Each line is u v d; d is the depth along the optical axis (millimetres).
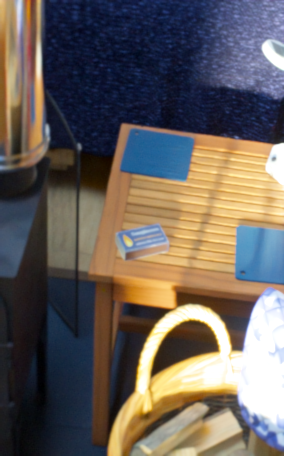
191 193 2796
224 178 2863
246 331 3155
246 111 3338
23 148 2388
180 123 3363
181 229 2691
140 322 2922
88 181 3602
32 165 2480
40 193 2471
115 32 3234
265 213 2779
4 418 2413
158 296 2575
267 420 2226
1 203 2427
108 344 2630
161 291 2568
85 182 3595
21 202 2438
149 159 2871
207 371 2282
